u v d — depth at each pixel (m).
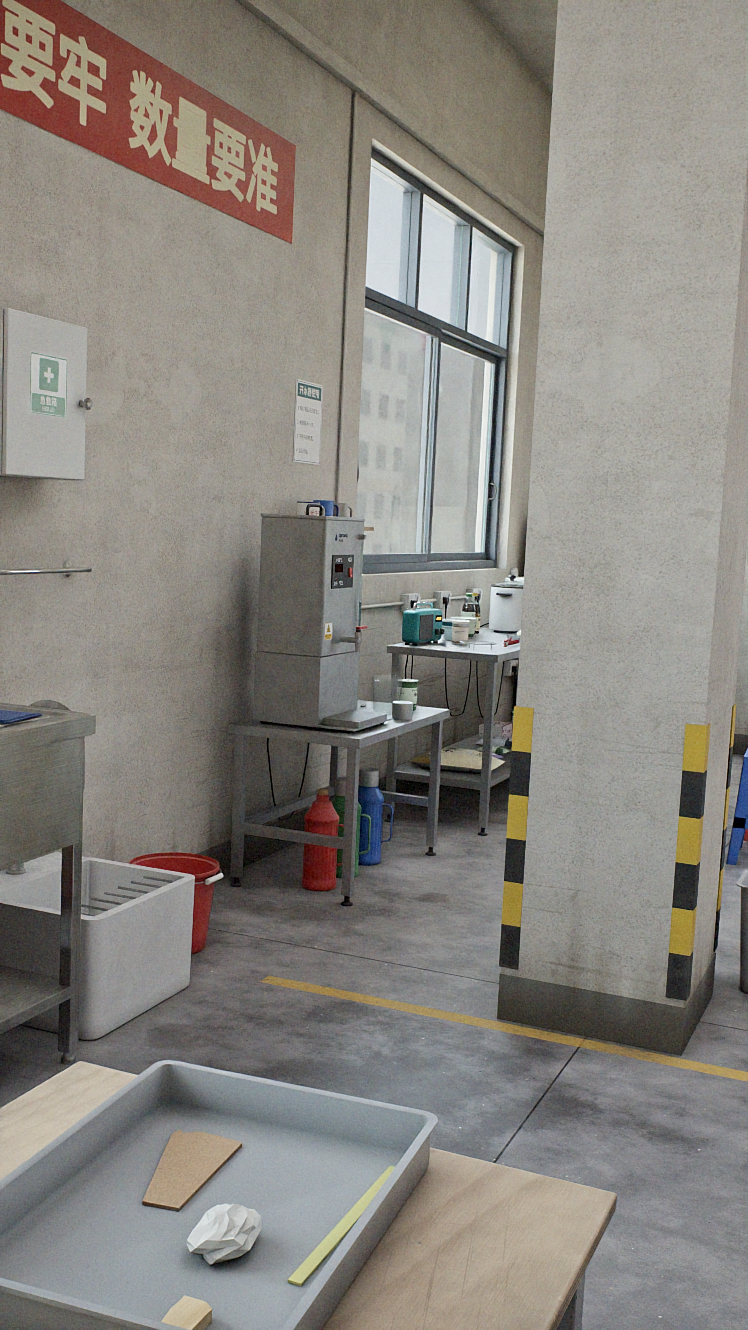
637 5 3.234
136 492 4.171
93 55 3.773
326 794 4.781
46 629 3.811
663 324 3.275
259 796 5.127
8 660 3.667
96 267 3.878
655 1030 3.438
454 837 5.687
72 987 3.167
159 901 3.553
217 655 4.731
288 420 5.075
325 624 4.618
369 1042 3.412
